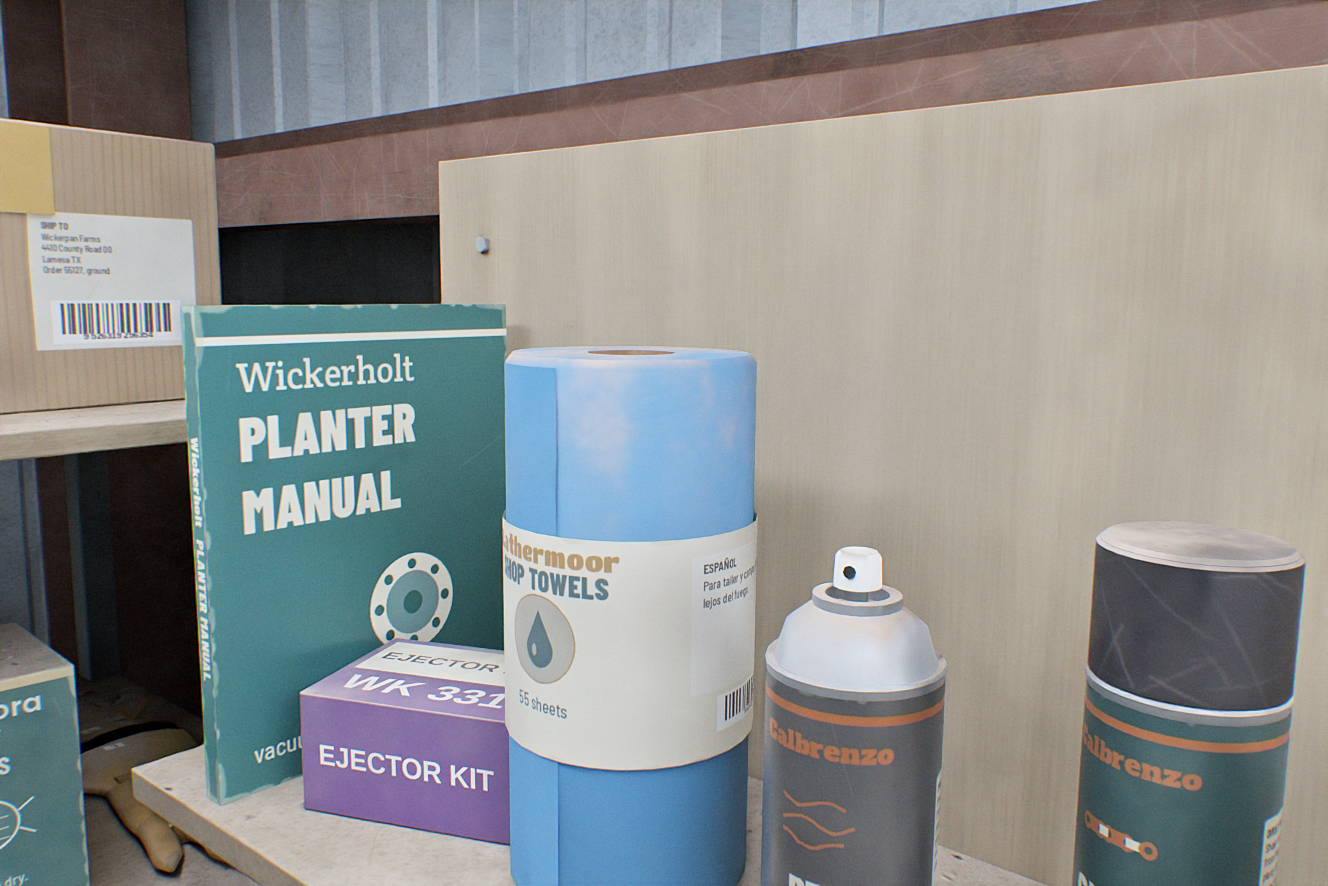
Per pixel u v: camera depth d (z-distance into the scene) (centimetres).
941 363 54.5
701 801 49.7
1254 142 44.5
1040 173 50.3
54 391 77.2
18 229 74.5
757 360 61.8
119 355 80.8
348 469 65.0
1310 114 43.1
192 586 147.7
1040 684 52.9
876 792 37.8
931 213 54.0
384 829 58.4
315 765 59.8
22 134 73.9
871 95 58.5
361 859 55.3
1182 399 47.3
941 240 53.8
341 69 128.3
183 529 146.0
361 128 121.3
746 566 50.2
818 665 38.2
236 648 60.6
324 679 61.3
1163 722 36.1
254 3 133.6
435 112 112.7
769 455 62.0
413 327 67.6
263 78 134.1
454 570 72.0
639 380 45.9
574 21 99.9
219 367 58.2
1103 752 38.0
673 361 46.4
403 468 68.1
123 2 133.5
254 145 136.2
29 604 151.0
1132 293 48.2
